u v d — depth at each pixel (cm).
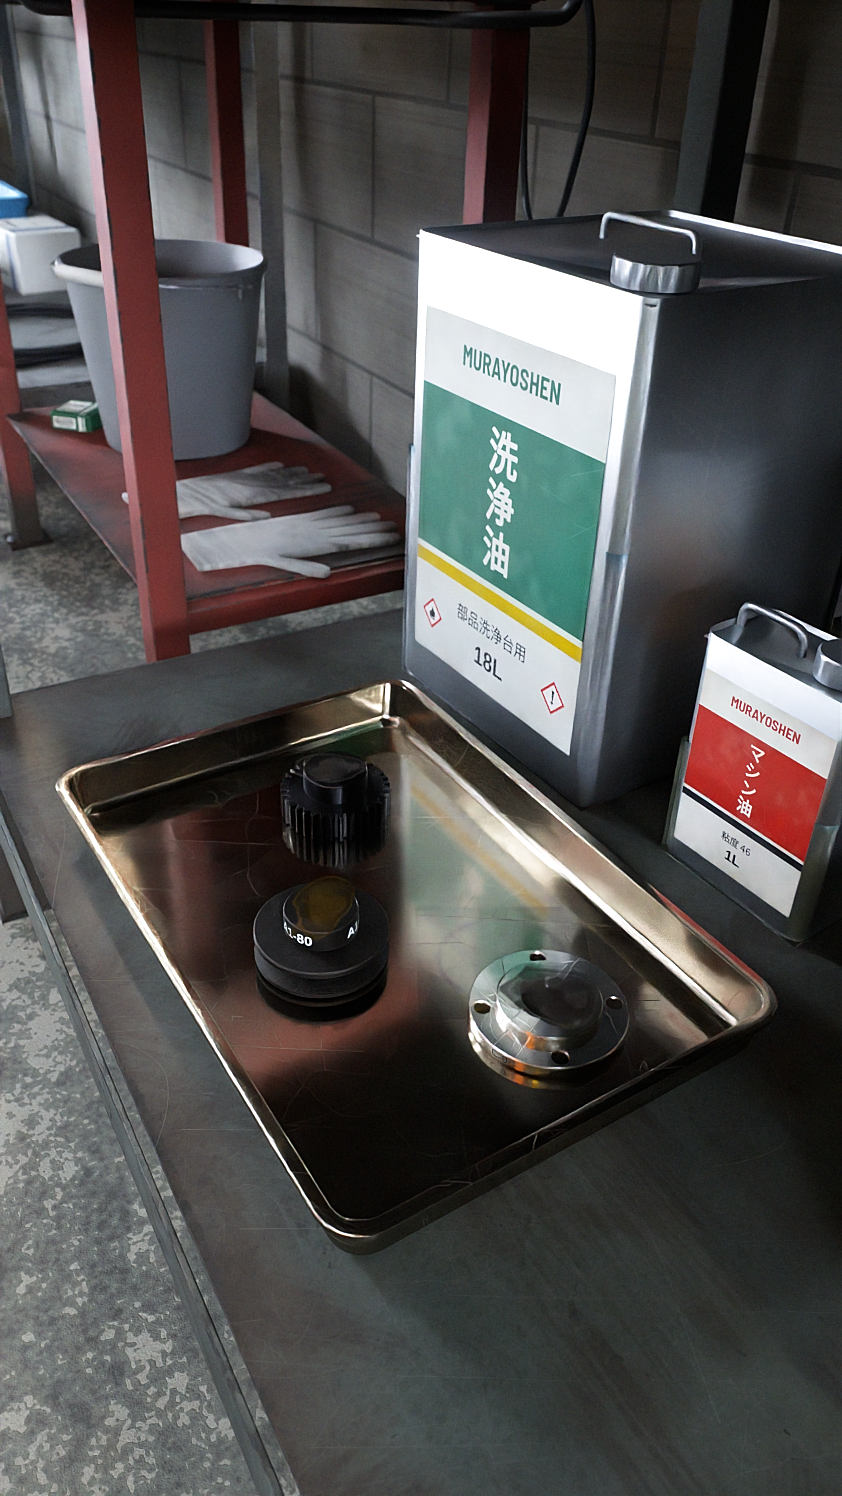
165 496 104.3
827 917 73.2
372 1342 50.5
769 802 70.4
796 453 77.8
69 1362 69.7
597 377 69.5
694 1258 54.3
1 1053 89.6
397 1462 46.4
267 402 168.3
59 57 290.1
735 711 70.5
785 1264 54.2
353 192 173.6
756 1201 57.0
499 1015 65.1
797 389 74.7
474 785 85.1
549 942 71.8
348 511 132.3
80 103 284.1
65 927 72.0
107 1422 66.9
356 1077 62.4
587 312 68.7
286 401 202.7
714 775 73.7
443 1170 57.6
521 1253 54.3
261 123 177.7
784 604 85.5
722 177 100.6
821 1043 65.9
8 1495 63.5
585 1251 54.5
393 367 176.0
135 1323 71.9
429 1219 54.4
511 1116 60.5
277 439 154.6
